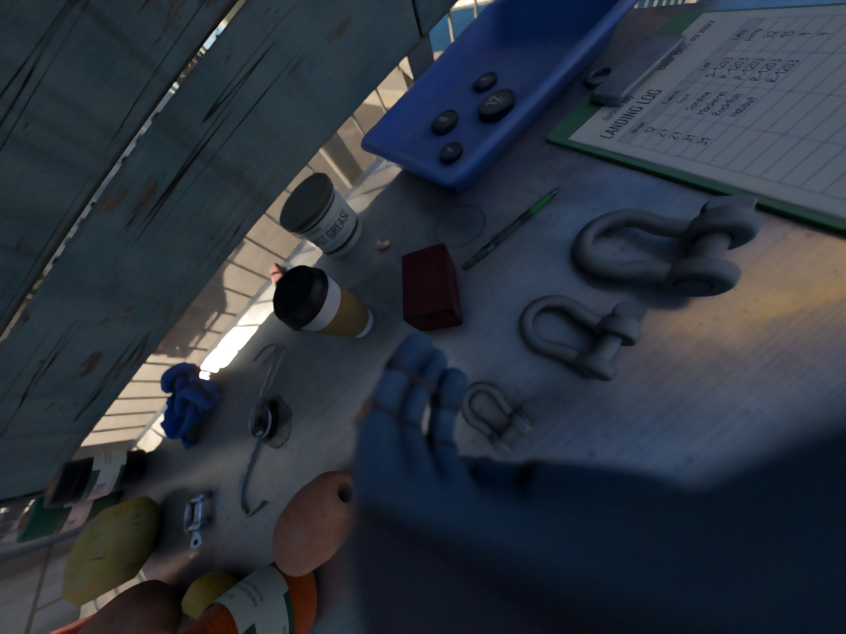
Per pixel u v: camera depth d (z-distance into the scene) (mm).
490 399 185
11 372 283
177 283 343
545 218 215
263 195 337
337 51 276
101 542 266
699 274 127
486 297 216
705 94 181
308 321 176
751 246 142
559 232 205
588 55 237
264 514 246
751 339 129
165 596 239
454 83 348
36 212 217
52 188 214
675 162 175
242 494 271
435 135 332
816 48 156
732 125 165
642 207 180
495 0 310
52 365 307
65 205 226
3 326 253
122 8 176
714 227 133
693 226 141
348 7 255
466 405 183
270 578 172
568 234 200
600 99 220
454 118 308
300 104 291
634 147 194
